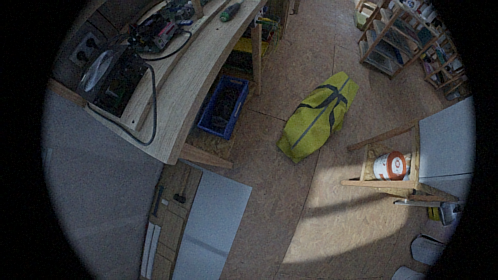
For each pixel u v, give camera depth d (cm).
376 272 81.0
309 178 109.8
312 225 99.9
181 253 92.6
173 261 87.7
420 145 42.5
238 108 93.1
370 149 84.8
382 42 117.3
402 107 126.7
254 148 116.4
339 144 116.4
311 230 98.8
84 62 27.9
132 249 76.8
